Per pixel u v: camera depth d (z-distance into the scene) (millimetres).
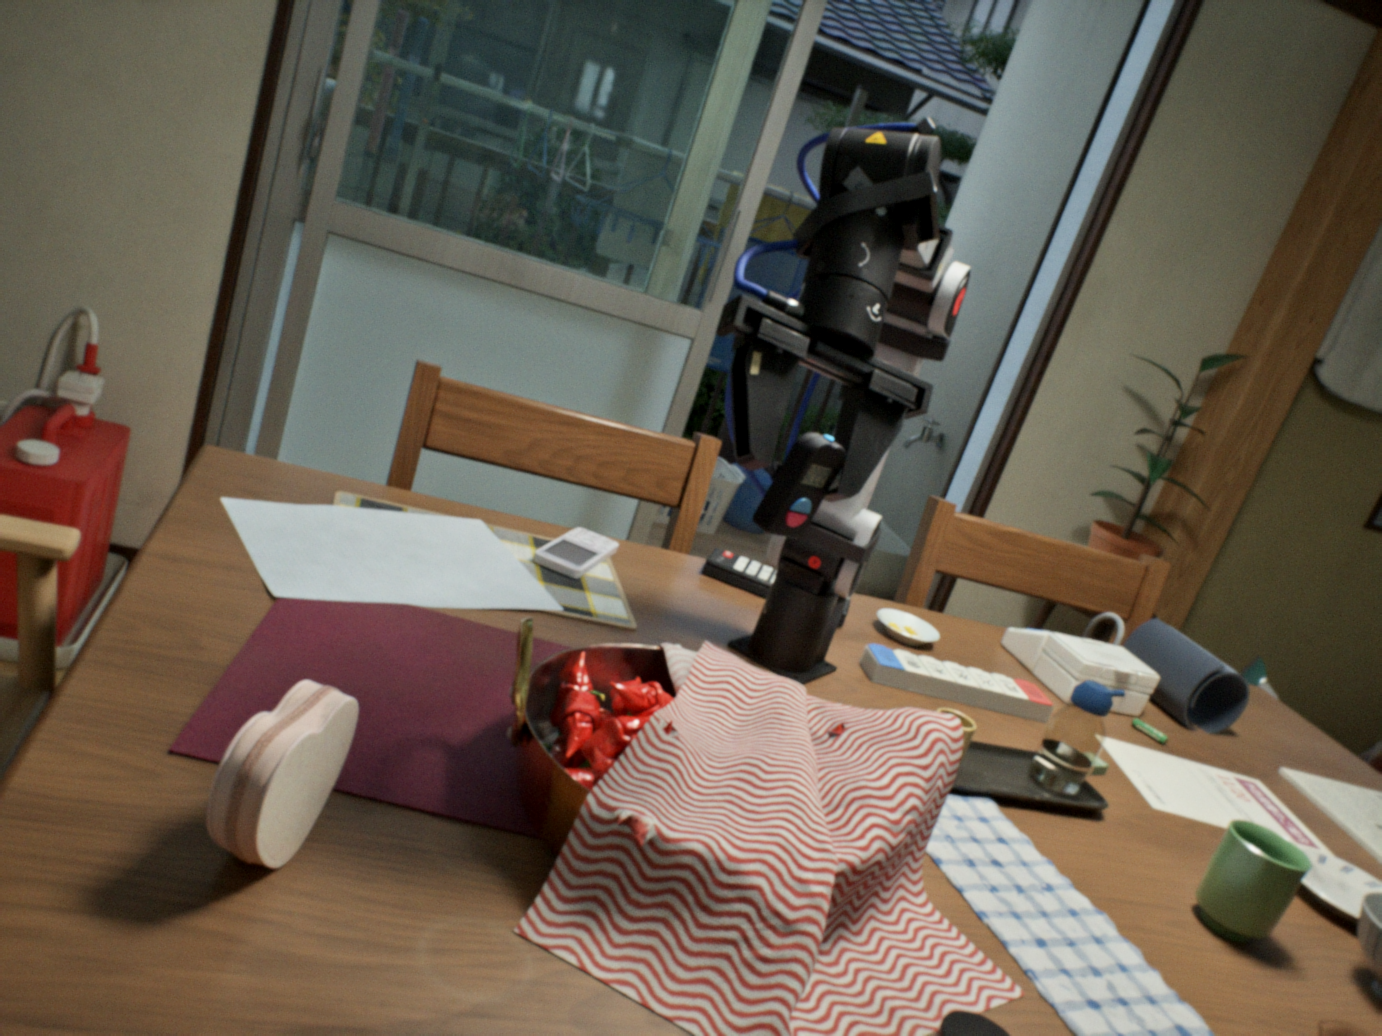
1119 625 1438
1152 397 2755
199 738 721
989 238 3967
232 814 578
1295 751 1442
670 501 1440
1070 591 1621
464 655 946
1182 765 1258
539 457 1379
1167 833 1075
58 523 1901
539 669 826
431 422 1334
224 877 616
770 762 760
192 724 733
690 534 1451
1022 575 1597
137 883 591
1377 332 2735
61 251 2113
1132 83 2515
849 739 831
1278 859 937
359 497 1207
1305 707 3243
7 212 2070
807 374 4321
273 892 617
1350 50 2540
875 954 740
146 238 2137
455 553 1145
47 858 587
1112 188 2539
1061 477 2780
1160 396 2759
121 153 2076
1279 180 2619
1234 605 3048
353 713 661
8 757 923
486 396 1344
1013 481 2754
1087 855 977
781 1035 620
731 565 1339
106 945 547
